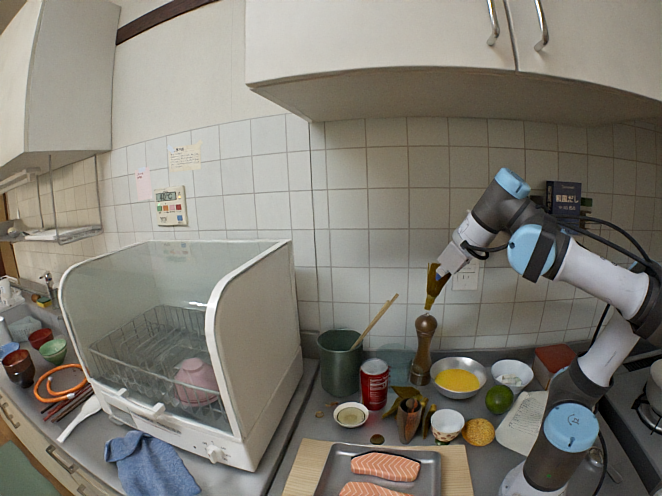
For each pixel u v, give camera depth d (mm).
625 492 221
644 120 481
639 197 544
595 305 638
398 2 306
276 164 744
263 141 738
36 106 525
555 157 594
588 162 572
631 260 584
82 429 449
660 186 514
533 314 687
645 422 334
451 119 636
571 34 260
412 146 670
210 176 790
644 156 515
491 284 698
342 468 451
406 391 628
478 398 616
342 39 334
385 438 538
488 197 435
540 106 440
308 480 427
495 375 668
